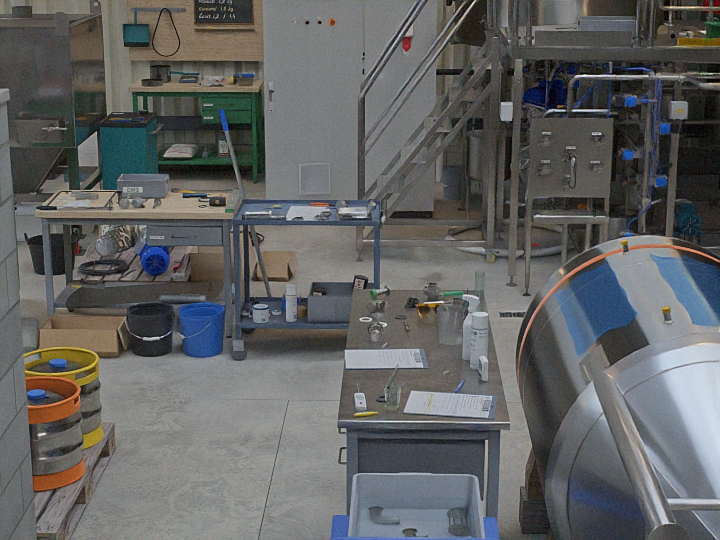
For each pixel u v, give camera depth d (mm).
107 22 13041
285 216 7833
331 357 8057
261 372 7807
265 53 10708
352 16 10777
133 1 12866
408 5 10766
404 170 10607
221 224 8204
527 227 9136
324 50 10802
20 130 9948
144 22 12917
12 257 4961
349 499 4846
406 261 10108
